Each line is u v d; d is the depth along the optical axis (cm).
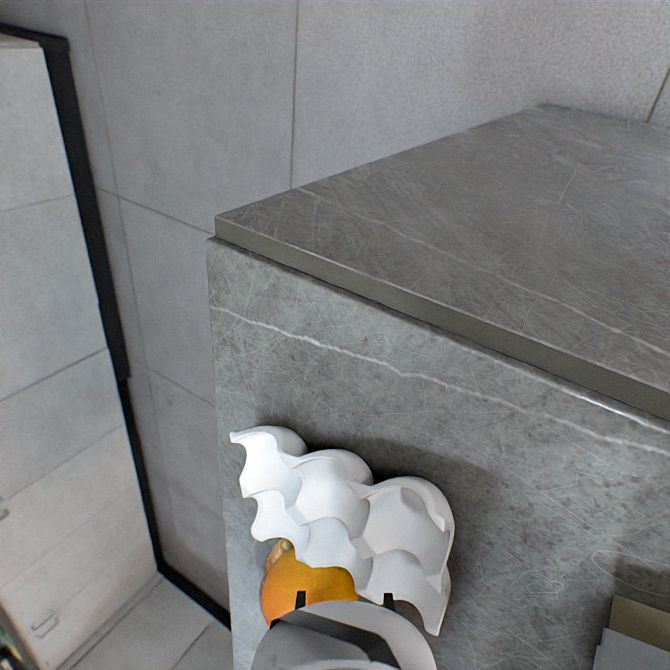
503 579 30.5
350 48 111.8
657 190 48.7
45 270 181.1
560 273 29.4
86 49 157.3
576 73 91.3
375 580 33.0
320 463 32.8
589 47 88.5
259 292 30.7
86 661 280.4
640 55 85.3
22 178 162.3
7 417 190.7
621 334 24.1
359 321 27.4
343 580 35.6
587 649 29.3
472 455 27.3
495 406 25.0
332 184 38.5
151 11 136.9
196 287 182.3
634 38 84.7
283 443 31.8
